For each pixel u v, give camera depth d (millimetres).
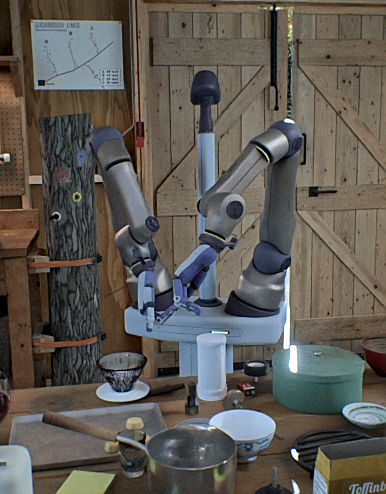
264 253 1753
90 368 2761
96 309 2784
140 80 3151
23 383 2690
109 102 3230
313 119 3433
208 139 1824
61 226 2636
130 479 1040
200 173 1847
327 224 3551
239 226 3469
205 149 1828
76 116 2585
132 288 1883
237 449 1052
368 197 3543
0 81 3038
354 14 3354
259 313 1764
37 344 2686
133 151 3293
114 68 3204
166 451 1035
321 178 3498
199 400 1359
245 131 3383
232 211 1395
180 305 1408
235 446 976
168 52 3228
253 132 3391
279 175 1606
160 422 1237
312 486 1009
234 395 1281
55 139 2564
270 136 1520
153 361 3417
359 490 881
